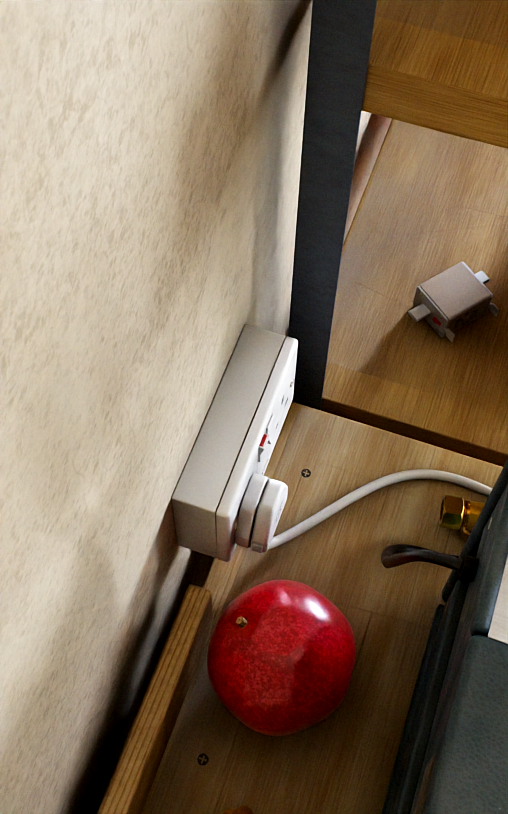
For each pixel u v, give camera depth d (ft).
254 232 2.352
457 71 1.978
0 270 1.143
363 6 1.874
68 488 1.608
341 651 2.396
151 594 2.475
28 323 1.261
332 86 2.050
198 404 2.332
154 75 1.427
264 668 2.337
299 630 2.362
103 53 1.240
